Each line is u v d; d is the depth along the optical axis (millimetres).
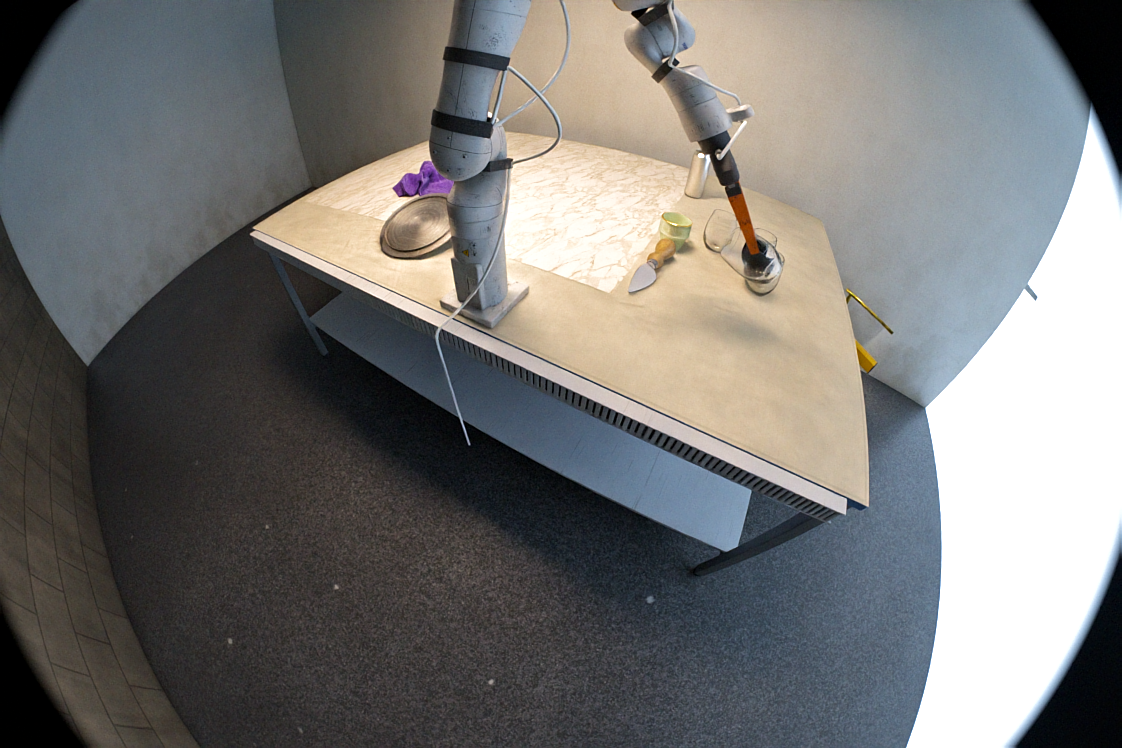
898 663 586
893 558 890
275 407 1321
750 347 615
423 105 1902
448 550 1015
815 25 706
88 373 1308
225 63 1539
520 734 645
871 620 749
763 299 721
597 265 764
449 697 708
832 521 1045
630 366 574
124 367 1392
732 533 851
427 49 1576
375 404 1368
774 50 888
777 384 557
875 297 1305
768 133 1160
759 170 1298
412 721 639
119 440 1041
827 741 477
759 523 1073
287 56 1962
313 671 682
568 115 1577
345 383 1431
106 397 1203
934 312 1109
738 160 1322
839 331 667
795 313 696
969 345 1024
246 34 1517
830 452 464
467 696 716
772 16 782
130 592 583
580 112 1537
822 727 525
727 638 820
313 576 895
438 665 771
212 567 815
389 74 1807
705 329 642
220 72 1555
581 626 875
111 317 1544
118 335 1612
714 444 483
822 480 433
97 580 447
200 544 857
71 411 871
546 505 1133
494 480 1186
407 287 699
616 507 1132
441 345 1286
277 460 1157
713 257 824
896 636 668
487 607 905
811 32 739
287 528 987
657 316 659
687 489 945
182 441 1134
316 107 2309
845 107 877
